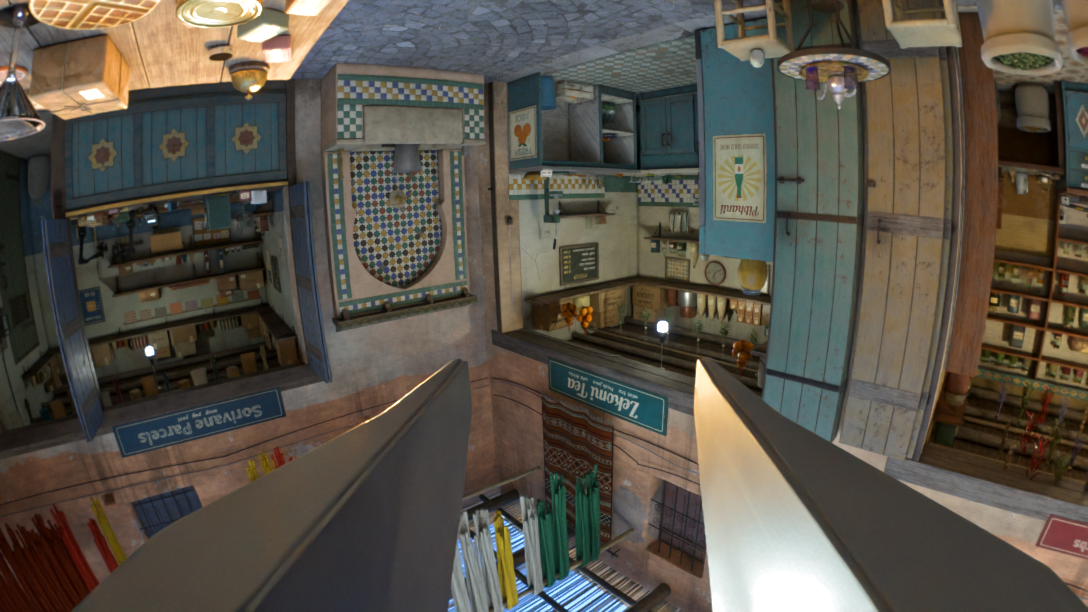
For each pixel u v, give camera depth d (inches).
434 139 140.02
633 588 145.74
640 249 224.18
